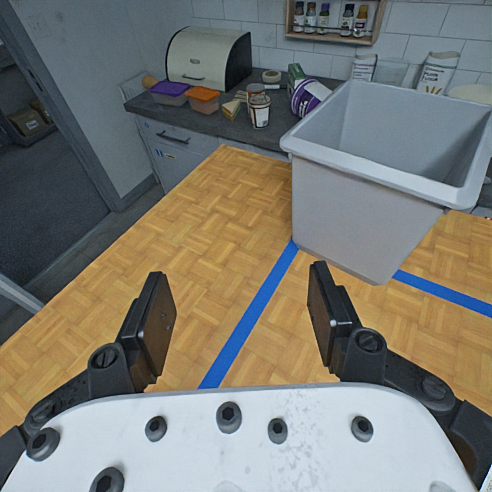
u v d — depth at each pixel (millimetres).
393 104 599
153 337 113
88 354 607
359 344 96
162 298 127
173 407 67
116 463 58
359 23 1117
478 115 526
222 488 54
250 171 985
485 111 516
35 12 1310
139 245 798
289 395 67
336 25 1204
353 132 691
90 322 655
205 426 63
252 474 55
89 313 670
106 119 1806
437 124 574
